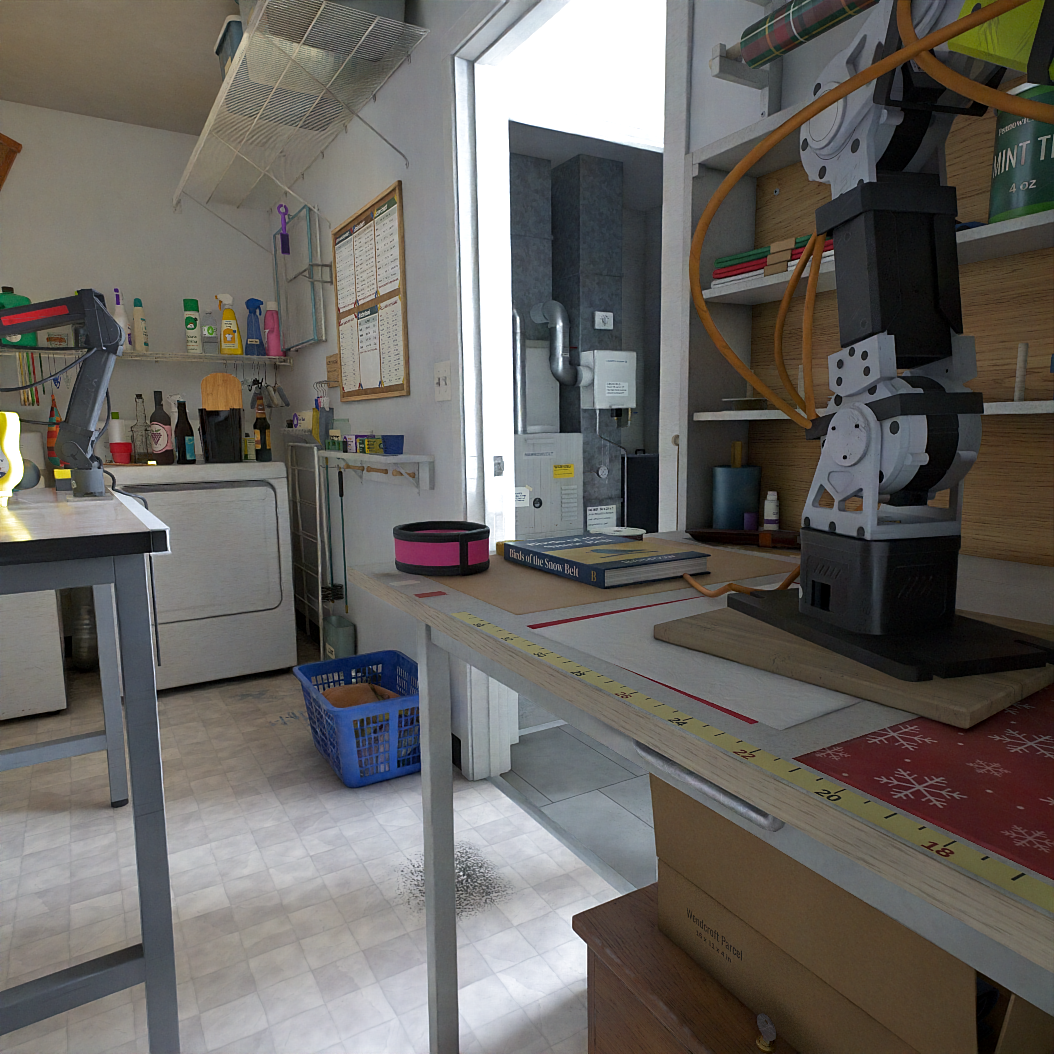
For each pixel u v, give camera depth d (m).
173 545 3.043
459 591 0.792
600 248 4.105
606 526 4.334
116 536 1.160
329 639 3.272
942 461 0.515
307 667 2.597
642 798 2.196
